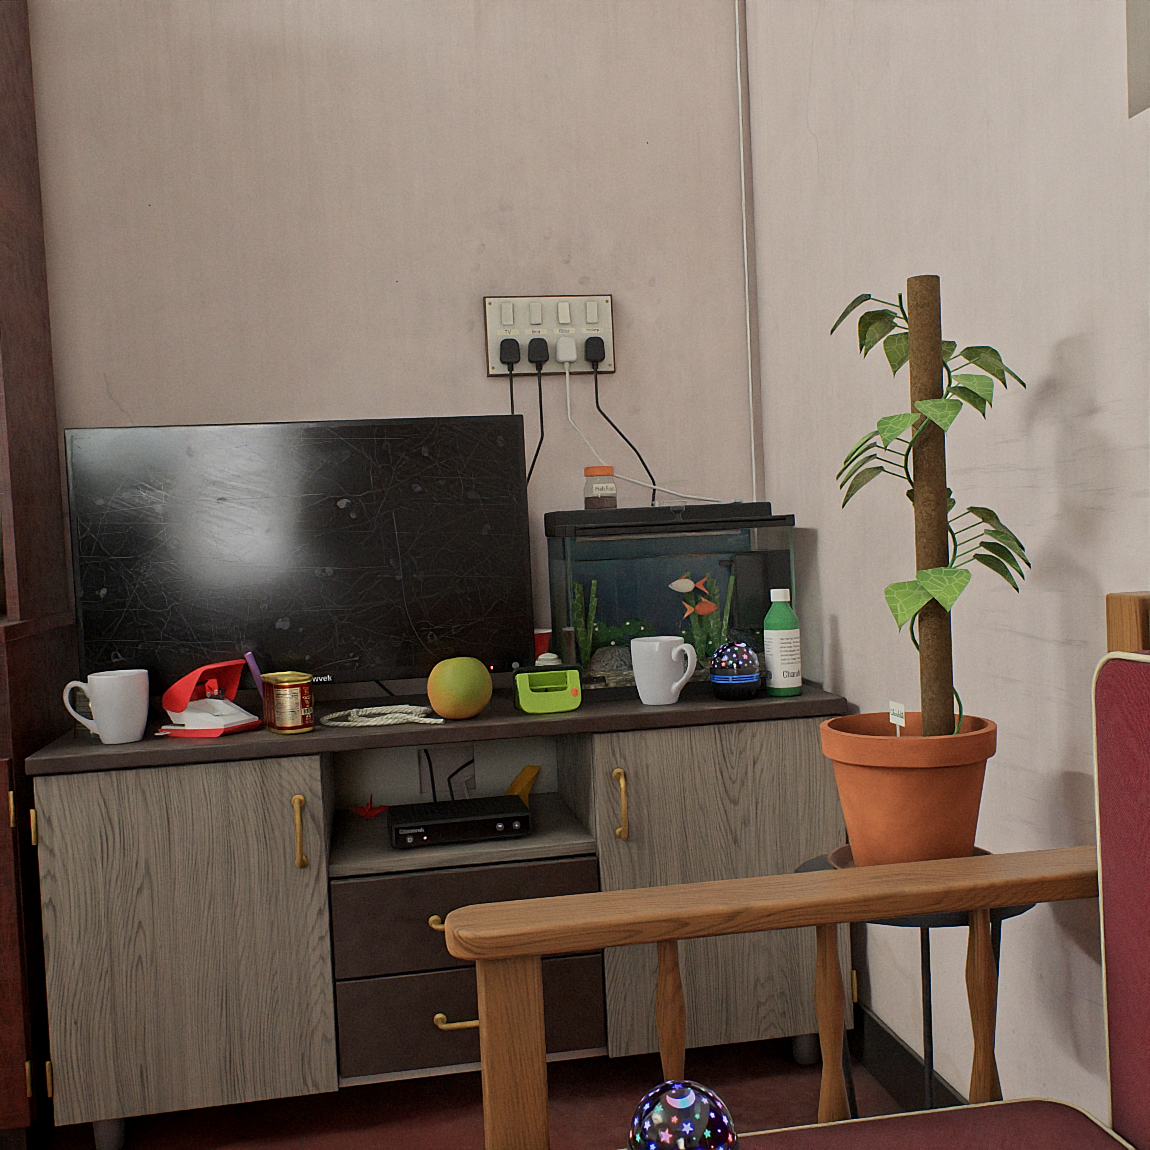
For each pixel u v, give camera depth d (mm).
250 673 2004
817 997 1057
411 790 2227
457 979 1846
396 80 2207
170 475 1973
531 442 2267
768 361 2285
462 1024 1813
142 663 1975
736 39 2302
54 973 1751
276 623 2008
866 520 1875
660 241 2295
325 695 2220
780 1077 1960
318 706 2124
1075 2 1274
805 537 2141
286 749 1786
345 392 2209
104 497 1958
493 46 2233
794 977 1934
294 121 2180
